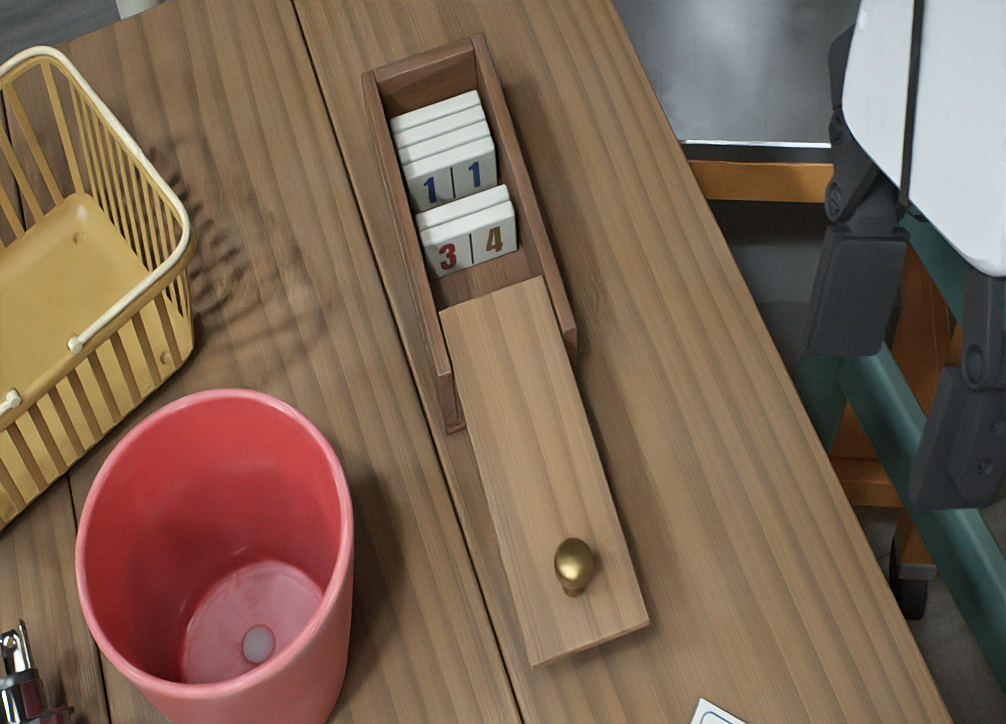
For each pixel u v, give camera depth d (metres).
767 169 0.952
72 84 0.657
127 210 0.722
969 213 0.400
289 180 0.723
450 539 0.622
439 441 0.646
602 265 0.685
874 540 1.424
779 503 0.619
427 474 0.638
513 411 0.604
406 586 0.613
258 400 0.548
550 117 0.730
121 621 0.540
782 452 0.630
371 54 0.760
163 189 0.618
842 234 0.477
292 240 0.705
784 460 0.628
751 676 0.583
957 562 0.751
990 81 0.388
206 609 0.606
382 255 0.697
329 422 0.654
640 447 0.637
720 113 0.947
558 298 0.627
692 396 0.647
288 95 0.750
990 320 0.403
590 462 0.590
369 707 0.589
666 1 0.998
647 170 0.710
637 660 0.590
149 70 0.766
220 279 0.697
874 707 0.573
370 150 0.729
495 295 0.633
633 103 0.731
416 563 0.618
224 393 0.550
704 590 0.602
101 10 1.851
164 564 0.581
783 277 1.187
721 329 0.663
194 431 0.558
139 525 0.560
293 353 0.674
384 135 0.678
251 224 0.712
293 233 0.707
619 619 0.557
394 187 0.663
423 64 0.698
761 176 0.958
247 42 0.770
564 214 0.701
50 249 0.709
